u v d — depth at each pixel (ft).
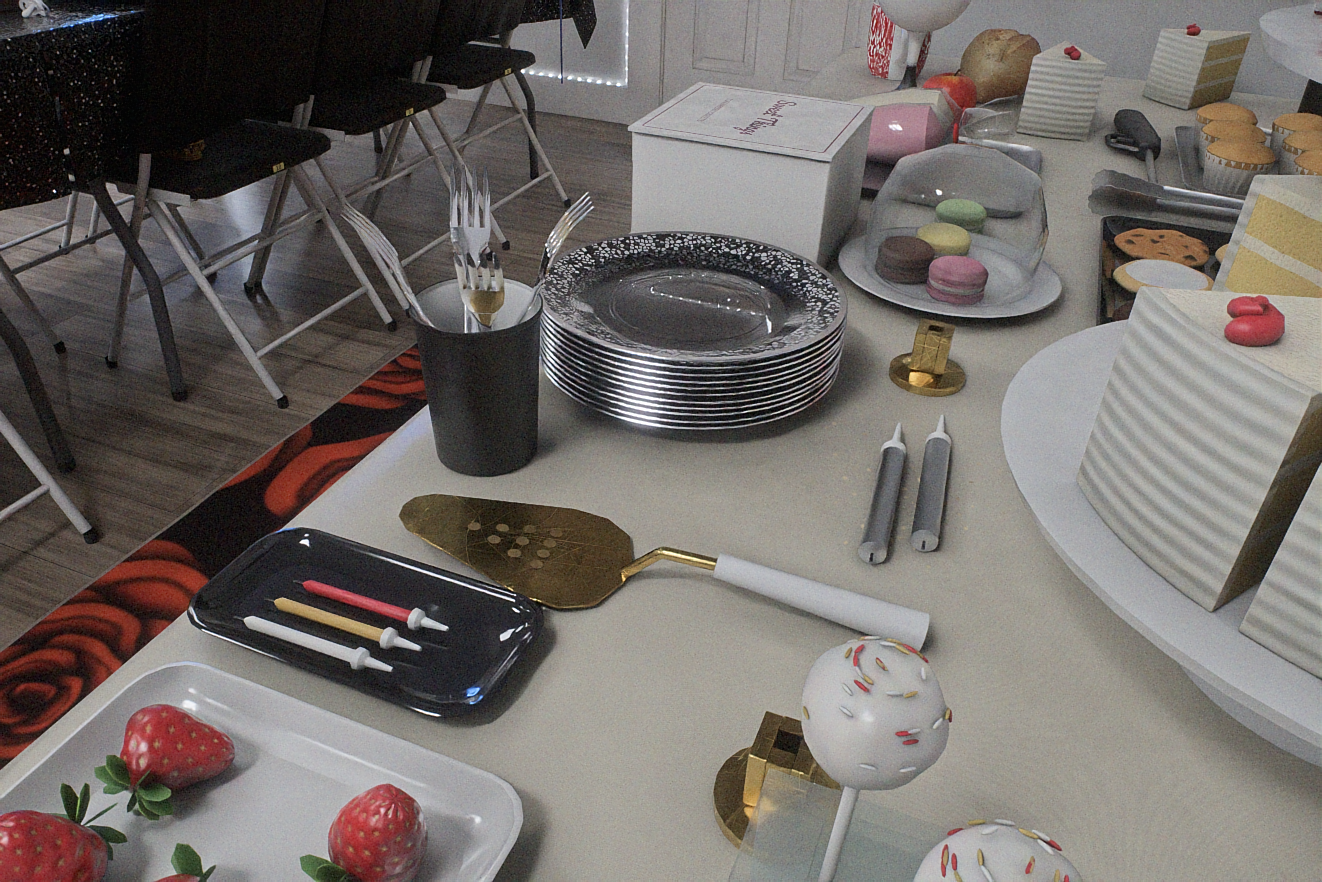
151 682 1.242
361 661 1.306
